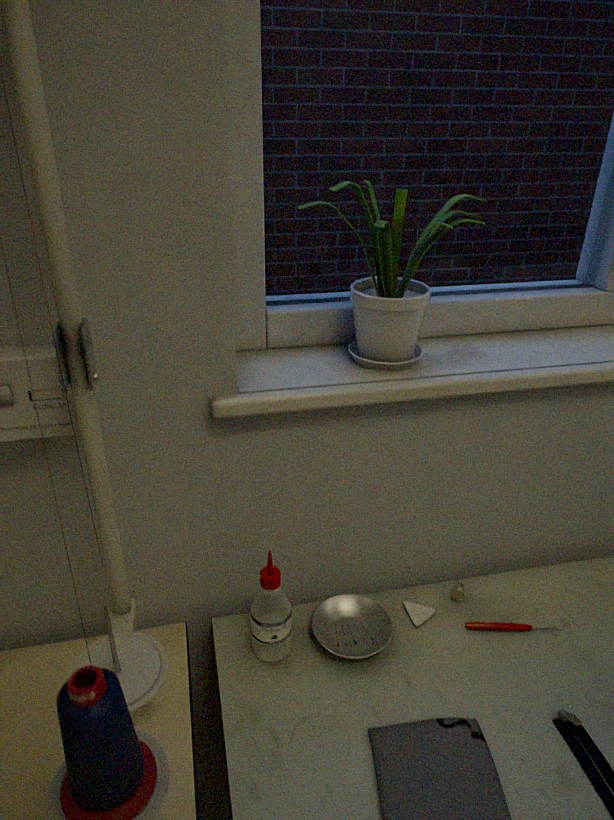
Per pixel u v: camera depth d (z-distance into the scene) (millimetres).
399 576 831
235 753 608
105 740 427
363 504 757
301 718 643
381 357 696
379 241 667
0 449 618
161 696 665
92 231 539
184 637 738
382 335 678
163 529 709
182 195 541
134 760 460
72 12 463
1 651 716
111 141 509
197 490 693
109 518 587
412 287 721
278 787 579
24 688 672
